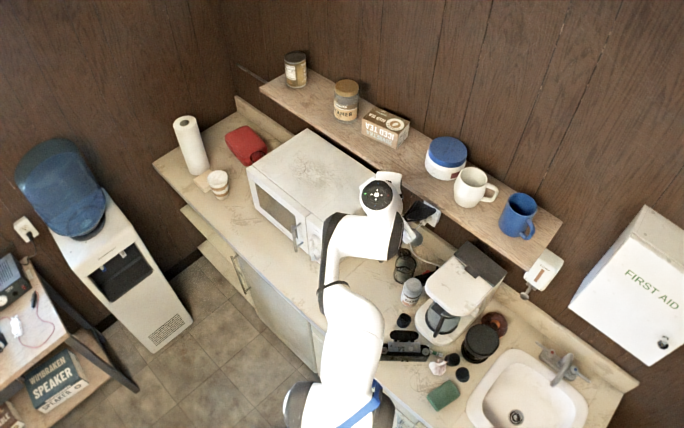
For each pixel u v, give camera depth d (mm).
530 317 1485
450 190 1236
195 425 2070
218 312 2494
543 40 908
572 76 907
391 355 1390
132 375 2223
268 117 2082
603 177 991
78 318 2082
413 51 1213
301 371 2280
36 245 1739
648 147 857
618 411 1419
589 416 1282
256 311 2436
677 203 867
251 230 1778
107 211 1732
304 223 1538
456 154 1225
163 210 2265
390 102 1414
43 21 1279
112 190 1932
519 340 1473
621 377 1287
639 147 874
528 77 995
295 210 1525
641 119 836
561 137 1021
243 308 2515
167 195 2229
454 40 1089
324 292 863
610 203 1014
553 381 1248
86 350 1681
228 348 2354
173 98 1919
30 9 1218
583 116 943
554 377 1372
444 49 1130
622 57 793
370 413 739
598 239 1103
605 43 807
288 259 1692
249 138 2023
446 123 1288
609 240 1076
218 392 2191
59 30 1344
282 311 1887
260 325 2449
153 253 2383
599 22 788
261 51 1794
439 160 1211
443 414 1315
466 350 1399
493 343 1349
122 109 1743
